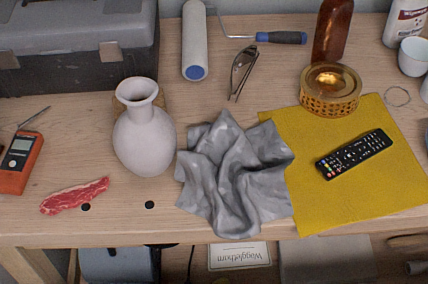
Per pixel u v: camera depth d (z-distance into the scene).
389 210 0.833
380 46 1.112
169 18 1.186
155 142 0.807
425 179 0.873
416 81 1.038
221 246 1.414
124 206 0.850
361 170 0.890
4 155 0.925
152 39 0.928
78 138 0.949
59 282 1.223
